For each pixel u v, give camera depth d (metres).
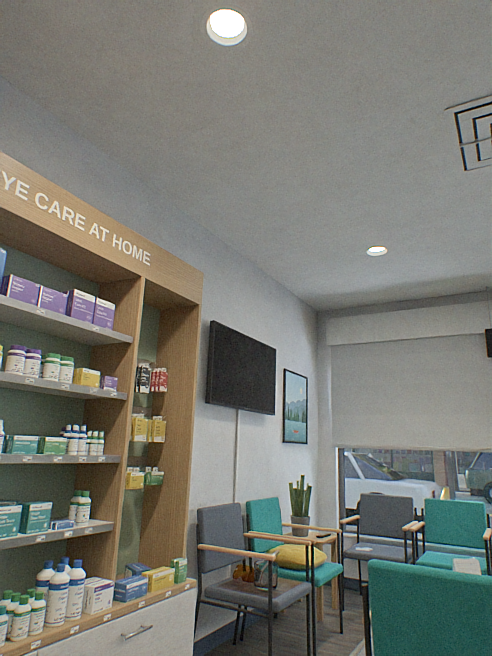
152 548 2.359
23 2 1.656
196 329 2.567
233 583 2.714
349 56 1.831
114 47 1.829
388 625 1.506
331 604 3.828
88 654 1.643
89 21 1.721
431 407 4.272
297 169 2.573
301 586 2.710
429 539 3.897
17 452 1.607
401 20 1.672
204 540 2.720
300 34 1.742
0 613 1.425
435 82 1.942
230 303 3.494
